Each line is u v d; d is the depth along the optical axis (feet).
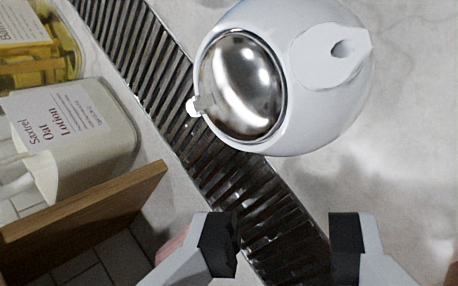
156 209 1.740
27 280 1.591
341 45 0.471
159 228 1.791
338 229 0.318
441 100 0.685
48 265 1.604
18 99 1.331
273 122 0.547
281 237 1.156
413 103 0.723
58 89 1.450
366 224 0.316
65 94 1.453
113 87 1.627
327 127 0.558
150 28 1.286
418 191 0.778
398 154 0.782
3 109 1.276
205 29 1.075
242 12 0.547
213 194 1.353
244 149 0.626
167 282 0.306
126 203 1.555
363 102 0.585
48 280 1.710
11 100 1.314
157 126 1.474
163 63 1.290
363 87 0.557
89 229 1.525
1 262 1.155
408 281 0.261
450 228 0.757
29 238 1.129
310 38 0.472
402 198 0.810
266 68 0.513
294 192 1.044
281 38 0.504
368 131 0.814
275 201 1.336
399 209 0.825
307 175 0.987
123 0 1.354
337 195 0.938
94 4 1.497
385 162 0.810
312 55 0.478
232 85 0.545
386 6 0.697
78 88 1.506
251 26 0.523
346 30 0.445
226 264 0.345
